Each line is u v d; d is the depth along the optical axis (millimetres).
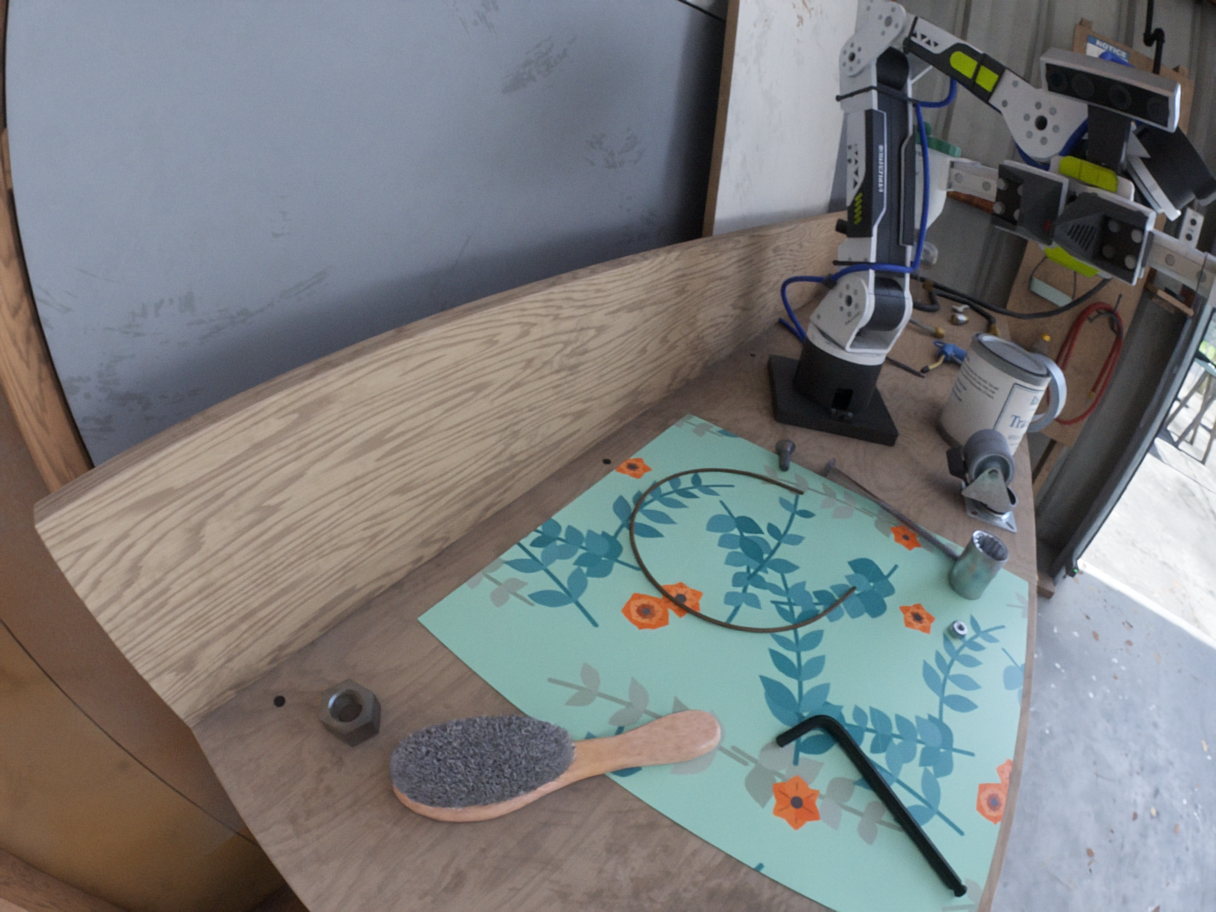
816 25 674
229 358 290
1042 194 182
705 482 452
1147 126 173
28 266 147
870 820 224
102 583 152
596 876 200
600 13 403
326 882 171
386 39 270
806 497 450
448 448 321
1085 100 182
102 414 221
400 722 251
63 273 169
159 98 173
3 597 218
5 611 220
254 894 588
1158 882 591
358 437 258
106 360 213
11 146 108
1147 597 1530
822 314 542
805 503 443
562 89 421
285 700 244
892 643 326
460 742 220
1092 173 184
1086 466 1574
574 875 199
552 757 221
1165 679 1173
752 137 646
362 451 264
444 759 211
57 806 260
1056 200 191
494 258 460
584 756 240
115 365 219
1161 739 977
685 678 298
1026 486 509
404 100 309
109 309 204
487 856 201
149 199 199
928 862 200
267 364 318
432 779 202
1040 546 1768
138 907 357
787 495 449
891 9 344
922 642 327
